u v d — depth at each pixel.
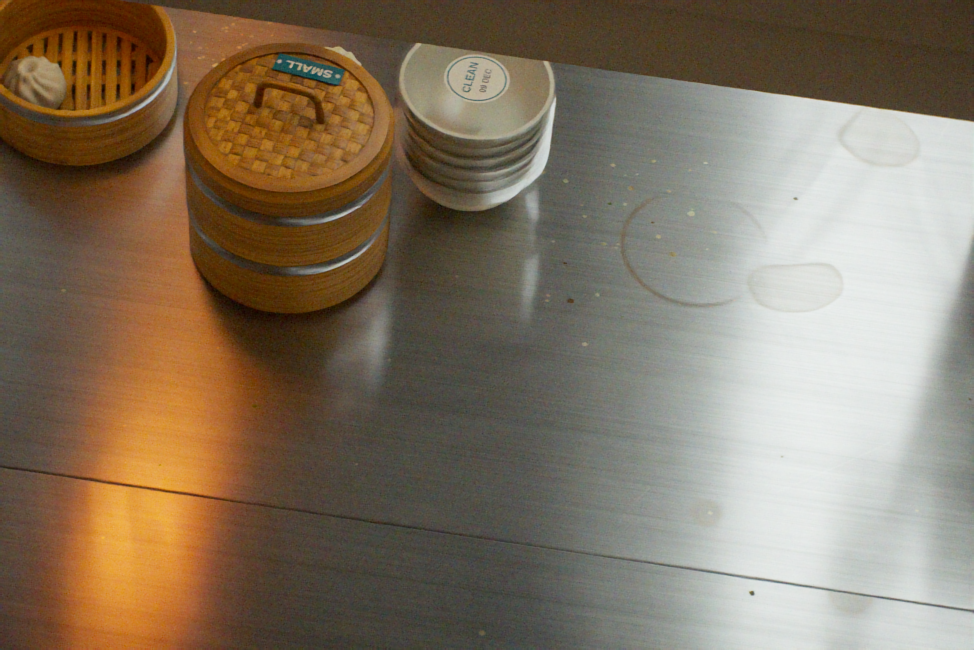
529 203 1.901
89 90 1.940
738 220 1.904
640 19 1.387
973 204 1.930
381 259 1.839
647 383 1.805
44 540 1.688
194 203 1.775
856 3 1.343
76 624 1.651
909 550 1.733
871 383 1.819
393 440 1.761
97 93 1.925
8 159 1.894
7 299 1.814
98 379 1.776
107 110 1.846
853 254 1.891
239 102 1.752
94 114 1.843
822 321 1.850
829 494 1.757
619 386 1.802
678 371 1.814
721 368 1.818
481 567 1.697
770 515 1.743
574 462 1.760
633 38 1.400
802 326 1.846
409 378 1.794
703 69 1.412
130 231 1.860
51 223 1.859
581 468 1.757
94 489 1.715
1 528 1.692
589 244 1.881
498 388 1.794
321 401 1.777
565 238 1.883
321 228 1.742
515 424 1.776
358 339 1.813
